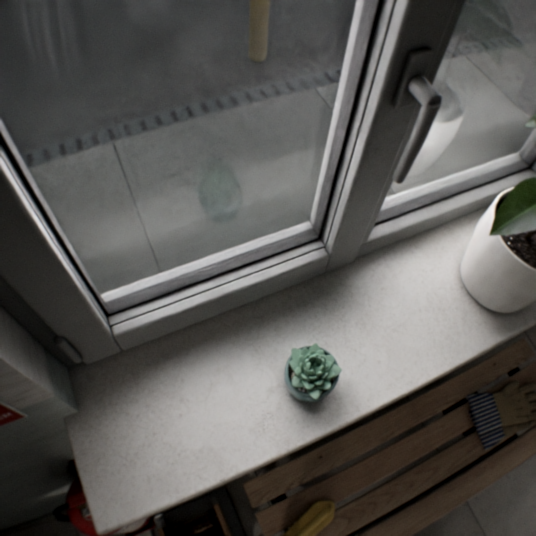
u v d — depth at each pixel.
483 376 1.298
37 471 0.869
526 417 1.216
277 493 1.109
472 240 0.773
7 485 0.869
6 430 0.618
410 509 1.102
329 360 0.665
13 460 0.746
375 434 1.199
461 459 1.172
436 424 1.220
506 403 1.232
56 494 1.135
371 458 1.166
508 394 1.248
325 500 1.106
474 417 1.216
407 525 1.082
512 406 1.229
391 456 1.170
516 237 0.703
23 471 0.829
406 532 1.073
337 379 0.663
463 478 1.147
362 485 1.129
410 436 1.200
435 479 1.143
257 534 1.439
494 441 1.195
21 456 0.746
